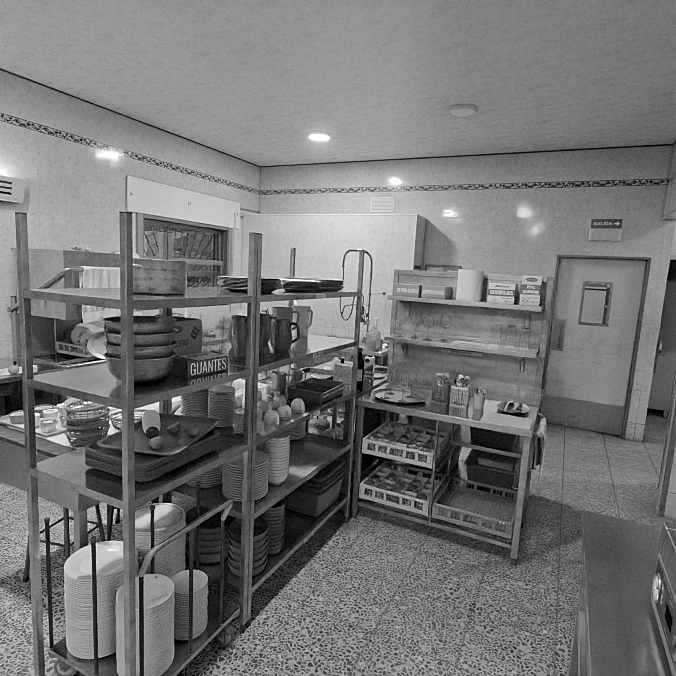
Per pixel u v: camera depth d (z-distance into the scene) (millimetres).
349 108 4417
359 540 3092
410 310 3611
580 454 4872
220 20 2952
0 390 3475
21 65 3827
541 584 2743
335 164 6637
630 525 1722
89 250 4500
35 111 4192
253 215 6843
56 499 2126
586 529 1677
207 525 2525
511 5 2621
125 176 5087
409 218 5853
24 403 1734
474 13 2720
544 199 5537
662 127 4470
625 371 5431
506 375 3354
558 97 3884
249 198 7026
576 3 2569
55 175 4413
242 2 2737
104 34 3220
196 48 3354
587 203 5351
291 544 2657
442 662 2150
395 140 5391
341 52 3295
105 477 1720
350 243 6232
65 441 2241
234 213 6711
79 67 3804
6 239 4095
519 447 3564
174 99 4431
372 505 3310
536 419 3106
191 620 1909
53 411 2455
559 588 2716
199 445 1895
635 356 5297
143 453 1742
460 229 5989
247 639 2222
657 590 1209
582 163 5331
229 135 5560
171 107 4665
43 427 2312
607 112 4160
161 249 2219
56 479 1702
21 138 4113
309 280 2766
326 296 2641
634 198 5152
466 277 3199
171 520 2193
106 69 3814
